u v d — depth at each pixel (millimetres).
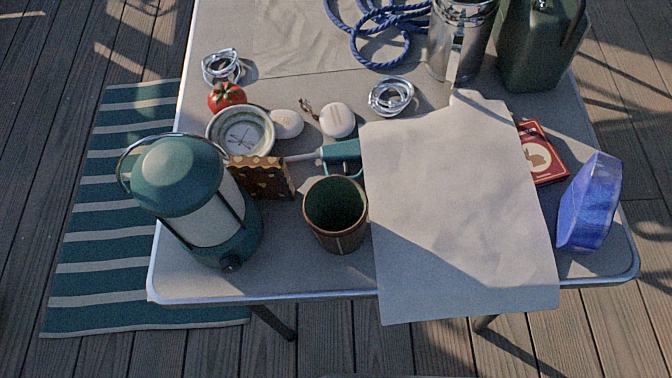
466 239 536
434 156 583
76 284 1309
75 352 1222
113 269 1324
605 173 466
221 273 559
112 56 1751
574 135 607
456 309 534
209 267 564
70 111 1636
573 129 612
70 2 1930
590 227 470
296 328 1203
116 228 1388
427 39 647
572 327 1140
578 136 606
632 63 1513
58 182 1493
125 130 1566
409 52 702
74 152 1546
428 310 535
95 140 1556
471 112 619
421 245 540
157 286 559
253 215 532
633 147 1365
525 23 546
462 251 533
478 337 1149
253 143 630
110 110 1615
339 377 714
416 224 549
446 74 594
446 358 1132
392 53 705
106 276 1315
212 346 1198
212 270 562
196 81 715
